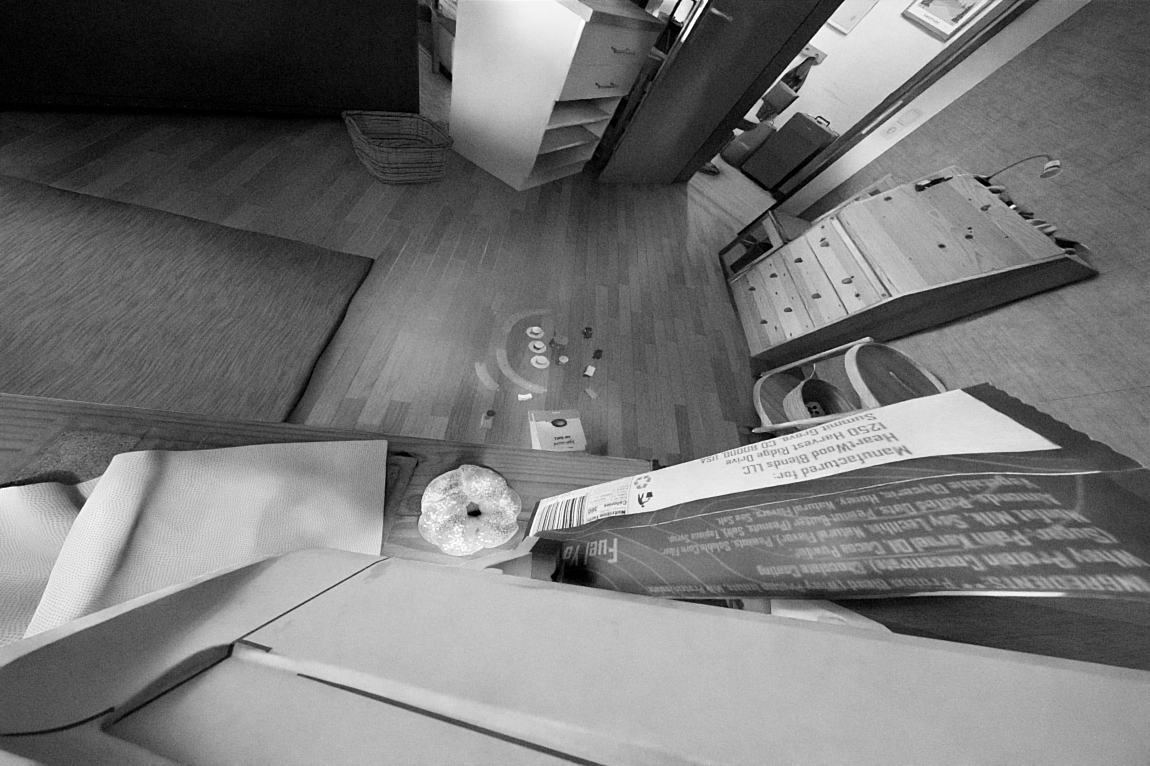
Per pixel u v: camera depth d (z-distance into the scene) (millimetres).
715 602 626
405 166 1613
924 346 1526
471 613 65
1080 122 1282
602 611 67
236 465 258
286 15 1254
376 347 1213
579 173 2409
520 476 331
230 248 1222
